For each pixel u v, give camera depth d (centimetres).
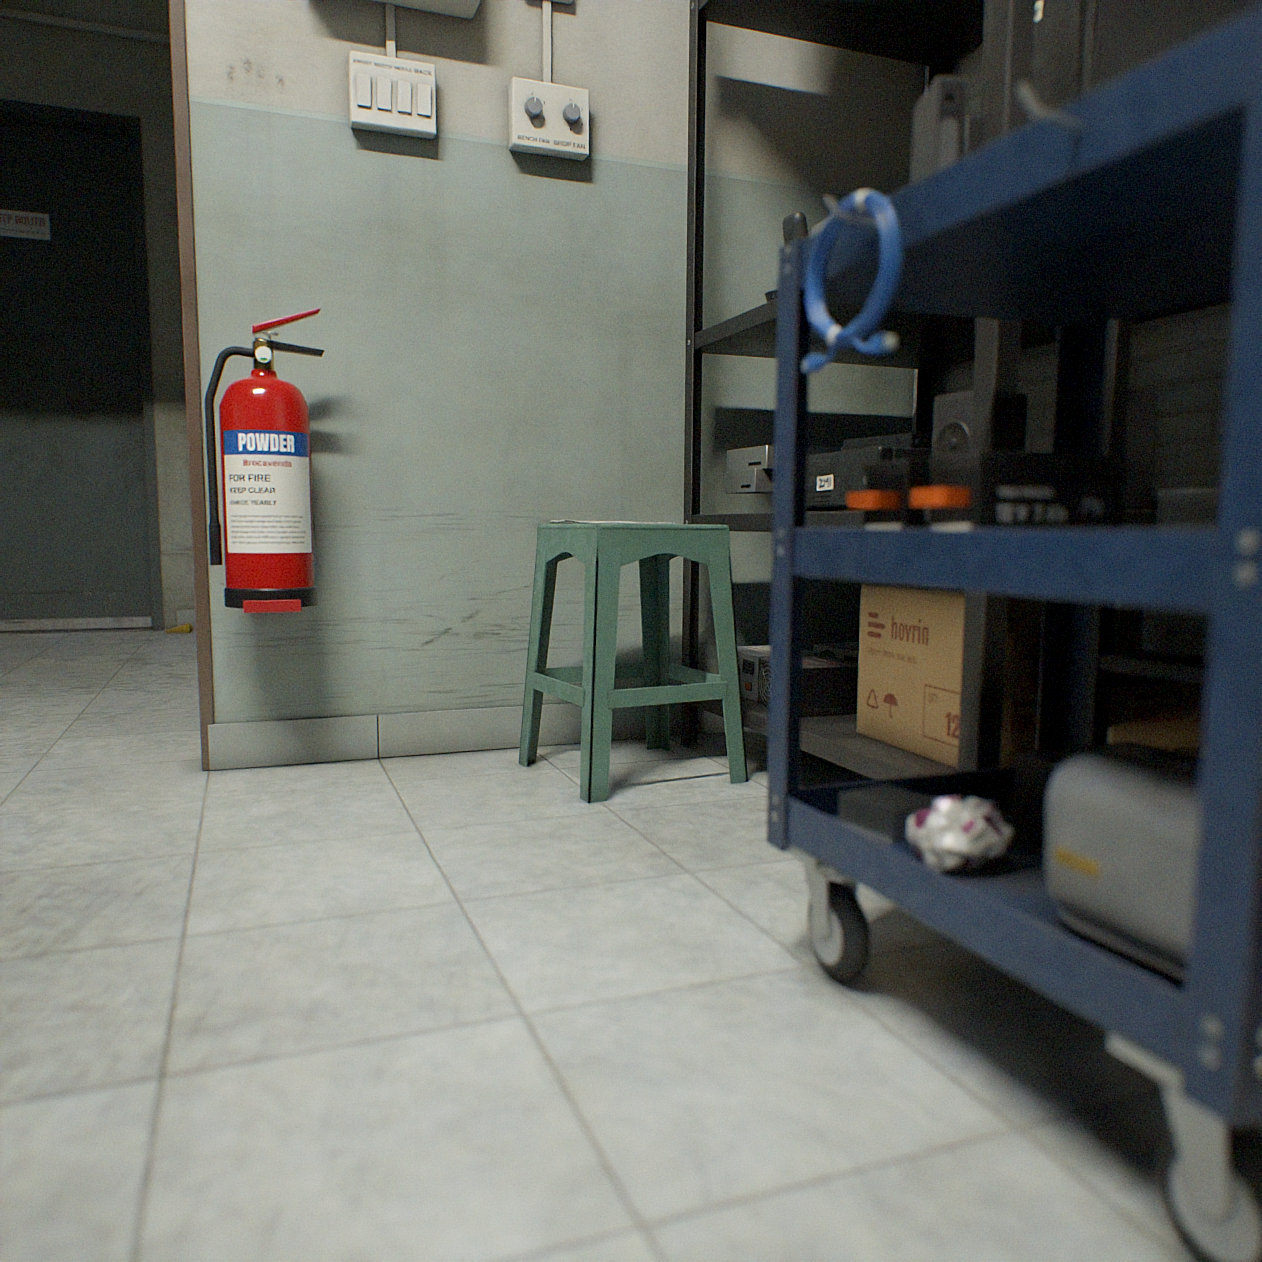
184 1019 91.2
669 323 206.1
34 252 402.4
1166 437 166.5
